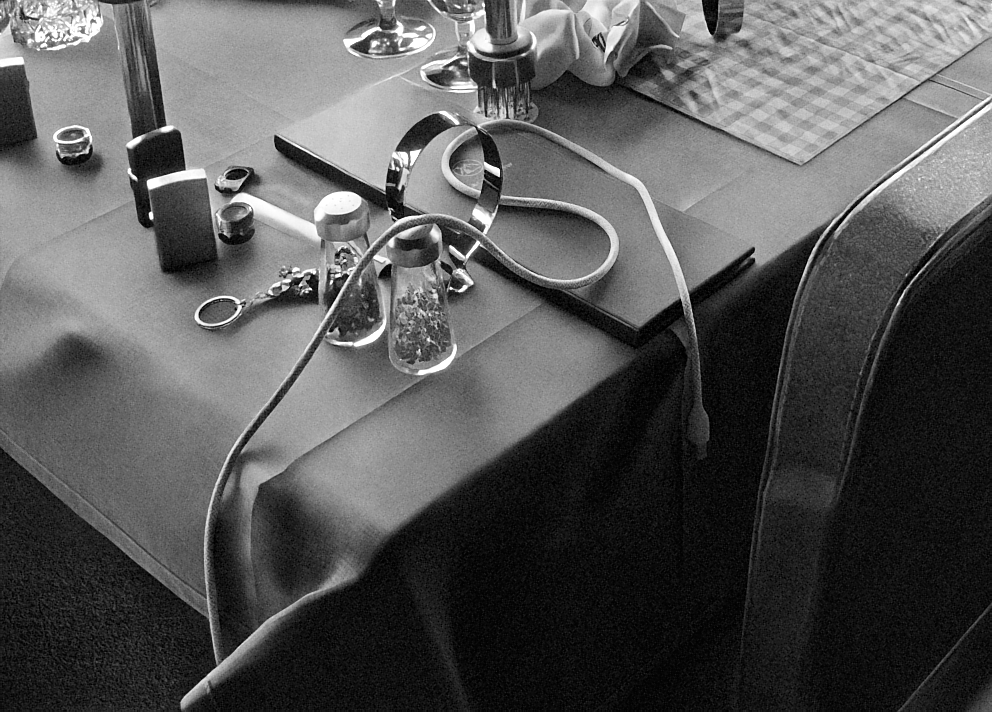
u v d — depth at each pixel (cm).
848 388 80.6
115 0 111.2
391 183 103.7
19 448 111.0
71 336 104.9
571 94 132.3
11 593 197.1
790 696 92.3
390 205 104.5
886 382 80.1
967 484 97.1
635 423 102.8
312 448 95.3
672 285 107.1
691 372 106.8
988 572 108.0
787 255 113.0
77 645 190.2
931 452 89.4
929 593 99.4
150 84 115.8
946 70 136.2
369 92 129.5
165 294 108.4
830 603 88.3
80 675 186.4
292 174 121.5
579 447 98.6
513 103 127.5
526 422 97.4
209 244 111.2
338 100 131.3
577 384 100.5
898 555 92.6
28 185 120.0
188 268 111.0
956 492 96.1
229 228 112.8
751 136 126.5
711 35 140.6
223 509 95.8
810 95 132.2
